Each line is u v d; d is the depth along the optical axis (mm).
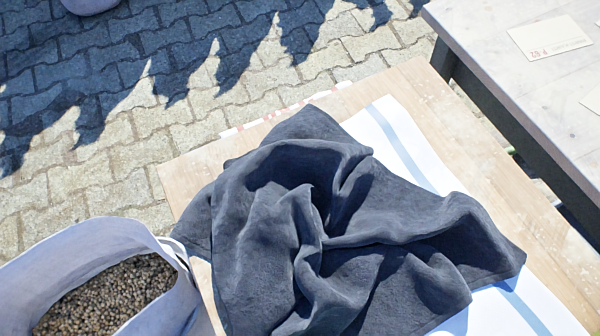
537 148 694
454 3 720
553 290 524
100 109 1687
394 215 565
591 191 553
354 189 576
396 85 693
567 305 514
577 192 653
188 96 1692
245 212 545
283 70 1727
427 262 534
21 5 2022
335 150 549
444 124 651
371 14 1855
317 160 574
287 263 528
